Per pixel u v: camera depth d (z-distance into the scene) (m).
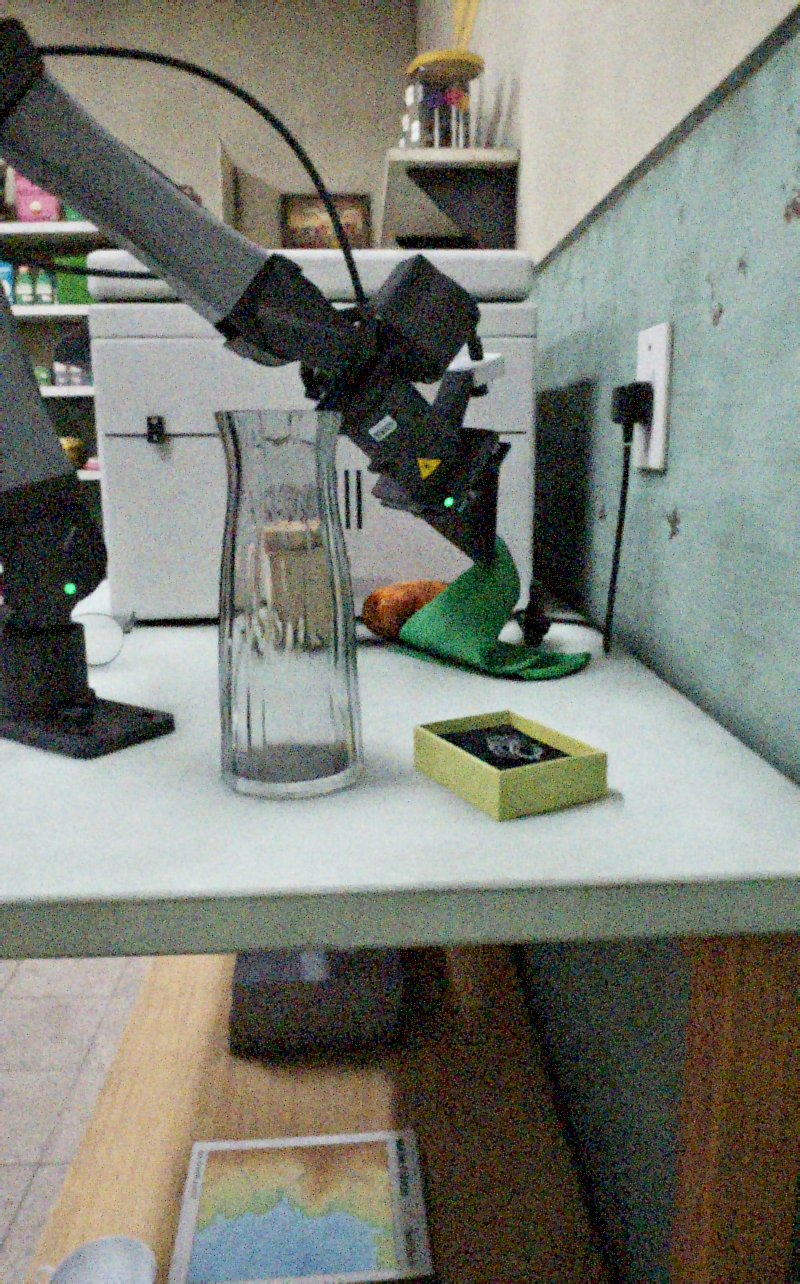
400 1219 0.897
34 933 0.394
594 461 0.986
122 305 0.899
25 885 0.402
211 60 3.683
